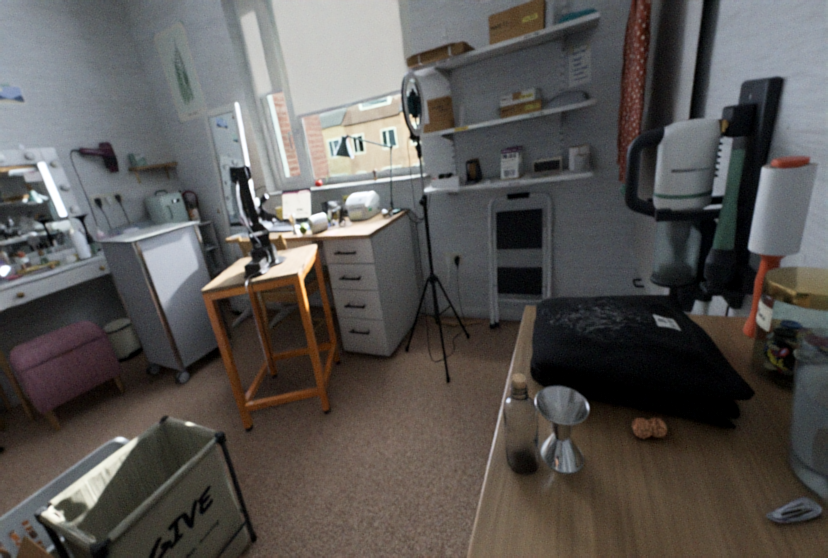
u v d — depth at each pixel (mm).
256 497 1515
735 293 715
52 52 2721
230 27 2753
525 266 2306
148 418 2154
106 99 3011
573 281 2208
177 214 3185
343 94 2509
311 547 1285
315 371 1821
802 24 594
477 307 2551
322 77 2538
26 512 1344
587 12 1604
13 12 2546
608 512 355
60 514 1089
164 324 2306
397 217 2320
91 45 2927
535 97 1813
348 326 2317
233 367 1783
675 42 1202
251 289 1671
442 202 2414
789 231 489
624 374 445
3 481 1890
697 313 1031
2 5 2500
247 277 1692
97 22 2963
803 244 574
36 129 2643
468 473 1440
